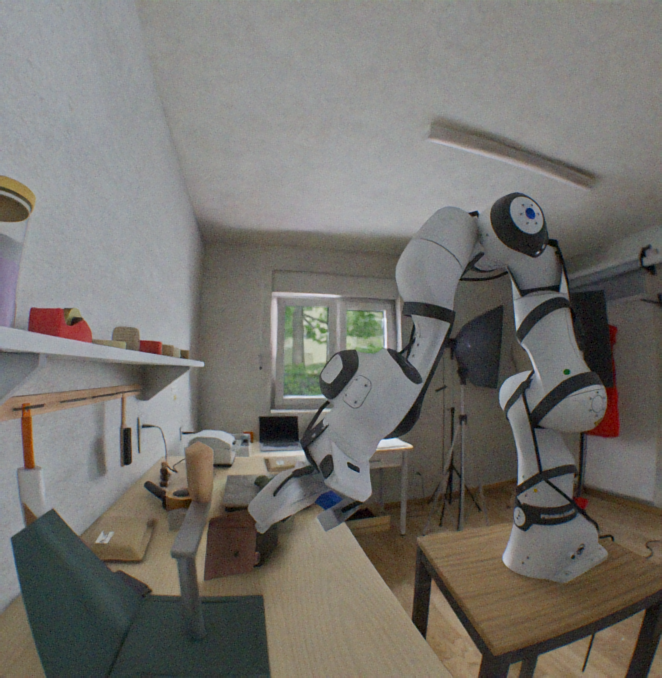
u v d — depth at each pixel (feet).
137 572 1.770
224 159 5.440
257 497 1.285
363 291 10.341
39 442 1.792
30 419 1.509
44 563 0.529
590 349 5.924
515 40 2.827
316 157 5.522
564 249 9.359
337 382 1.586
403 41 3.079
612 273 7.860
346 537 2.533
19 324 1.635
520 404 1.912
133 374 3.823
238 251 9.556
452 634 4.058
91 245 2.582
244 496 3.158
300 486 1.307
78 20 1.586
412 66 3.451
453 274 1.771
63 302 2.176
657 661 2.337
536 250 1.722
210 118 4.345
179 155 5.178
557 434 1.880
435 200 6.996
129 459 3.029
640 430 7.164
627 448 7.498
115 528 2.166
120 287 3.351
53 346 1.036
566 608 1.224
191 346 7.824
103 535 2.019
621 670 2.461
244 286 9.484
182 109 4.075
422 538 2.280
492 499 9.629
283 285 9.813
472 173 5.812
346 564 2.107
